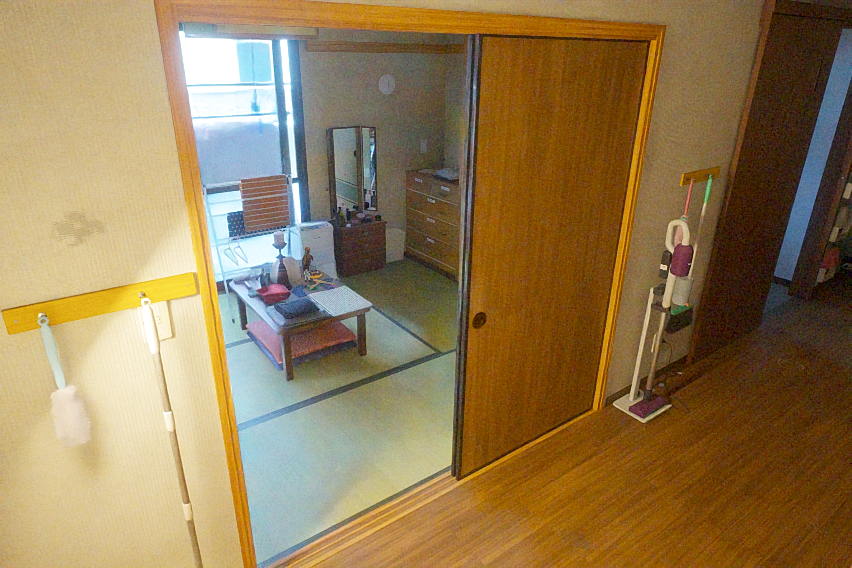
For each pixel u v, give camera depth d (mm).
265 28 2462
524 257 2252
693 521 2283
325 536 2184
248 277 3698
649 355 3144
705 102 2640
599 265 2594
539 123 2055
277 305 3180
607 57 2161
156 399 1491
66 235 1242
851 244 5151
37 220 1201
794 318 4076
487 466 2567
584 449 2692
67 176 1207
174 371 1496
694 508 2349
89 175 1231
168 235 1373
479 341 2253
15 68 1097
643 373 3172
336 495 2393
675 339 3279
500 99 1905
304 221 4628
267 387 3155
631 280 2762
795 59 2954
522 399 2572
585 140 2243
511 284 2258
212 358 1541
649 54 2305
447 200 4612
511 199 2097
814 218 4205
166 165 1319
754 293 3672
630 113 2362
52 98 1148
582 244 2460
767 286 3771
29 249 1209
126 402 1445
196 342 1506
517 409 2574
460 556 2110
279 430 2799
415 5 1572
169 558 1677
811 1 2940
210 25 2371
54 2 1100
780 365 3450
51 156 1179
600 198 2430
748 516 2311
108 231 1290
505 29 1787
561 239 2359
